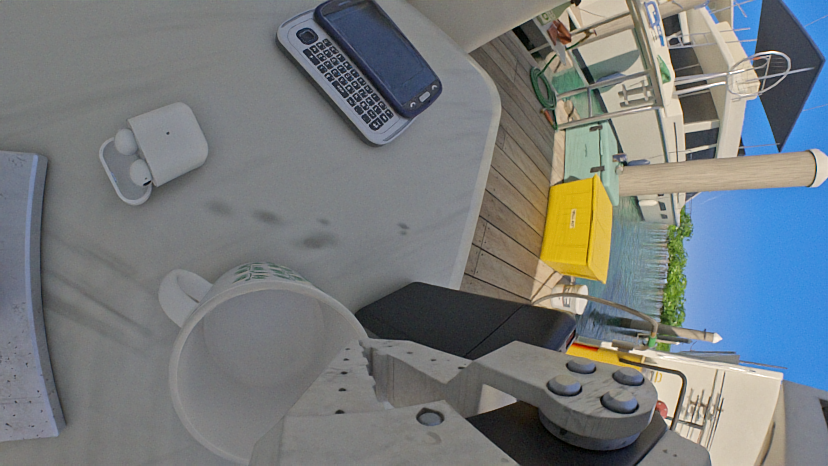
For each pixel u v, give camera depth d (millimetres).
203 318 117
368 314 178
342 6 160
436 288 193
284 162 162
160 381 105
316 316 169
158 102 105
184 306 75
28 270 55
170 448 100
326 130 179
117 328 92
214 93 127
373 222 205
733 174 1240
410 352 80
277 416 111
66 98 67
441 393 57
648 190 1925
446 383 56
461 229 264
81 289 79
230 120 137
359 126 184
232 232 142
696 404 1991
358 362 71
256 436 89
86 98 75
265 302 150
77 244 78
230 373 127
